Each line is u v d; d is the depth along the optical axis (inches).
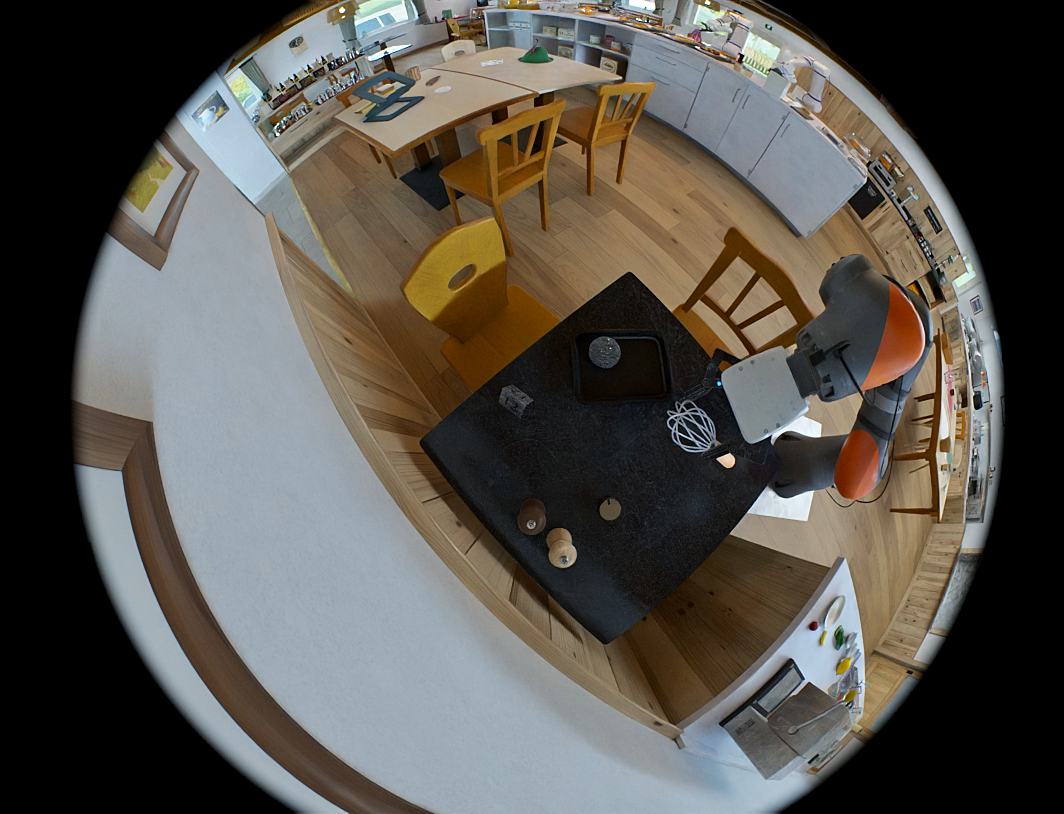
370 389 31.38
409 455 28.87
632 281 30.34
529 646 19.07
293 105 69.28
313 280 34.90
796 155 41.62
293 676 4.35
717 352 14.24
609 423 28.22
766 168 55.27
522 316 42.03
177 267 6.68
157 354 4.90
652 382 28.69
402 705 6.85
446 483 33.00
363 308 60.31
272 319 18.40
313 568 9.19
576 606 25.71
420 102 37.36
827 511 53.90
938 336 33.14
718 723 17.03
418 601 13.94
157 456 3.92
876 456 15.54
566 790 5.95
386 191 67.81
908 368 5.80
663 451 27.81
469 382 40.74
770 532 53.91
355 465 19.02
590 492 27.34
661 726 16.99
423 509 20.70
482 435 28.13
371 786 2.06
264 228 24.79
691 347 29.28
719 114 51.11
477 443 28.02
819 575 22.12
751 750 9.62
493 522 26.99
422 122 35.56
